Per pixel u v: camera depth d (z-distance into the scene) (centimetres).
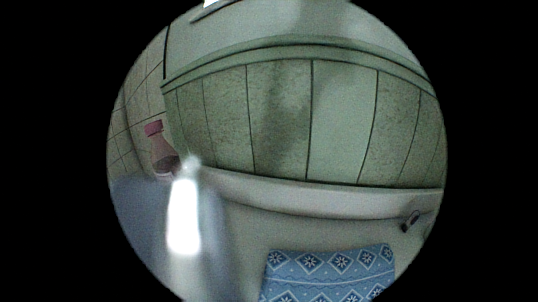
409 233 12.8
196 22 12.1
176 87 19.2
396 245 12.2
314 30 11.3
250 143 21.5
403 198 15.0
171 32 13.0
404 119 12.1
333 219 21.5
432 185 13.5
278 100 16.9
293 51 12.5
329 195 18.8
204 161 27.1
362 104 13.8
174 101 21.5
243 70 15.8
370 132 15.2
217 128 21.8
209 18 11.8
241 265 14.2
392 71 9.4
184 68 15.7
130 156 44.7
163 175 15.1
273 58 13.6
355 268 10.5
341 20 9.1
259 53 13.5
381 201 16.7
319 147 18.6
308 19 10.5
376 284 7.3
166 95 21.3
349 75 12.6
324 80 14.0
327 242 17.3
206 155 26.0
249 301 8.9
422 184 14.7
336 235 18.2
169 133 27.4
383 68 9.8
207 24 12.6
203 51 16.0
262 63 14.7
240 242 18.0
